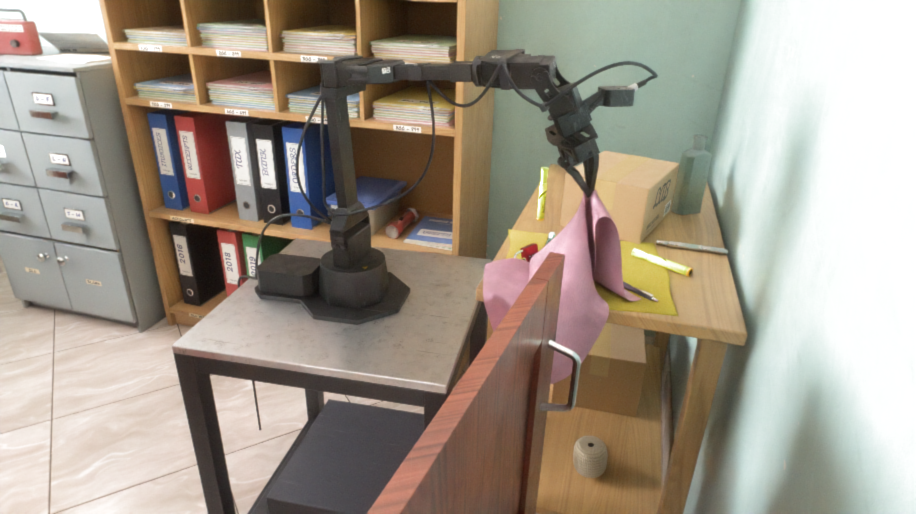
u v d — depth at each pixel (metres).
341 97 0.963
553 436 1.454
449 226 1.966
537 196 1.479
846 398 0.559
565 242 0.961
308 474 1.280
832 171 0.692
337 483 1.259
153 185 2.070
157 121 1.960
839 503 0.539
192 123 1.922
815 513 0.590
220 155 2.068
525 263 1.095
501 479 0.670
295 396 1.906
